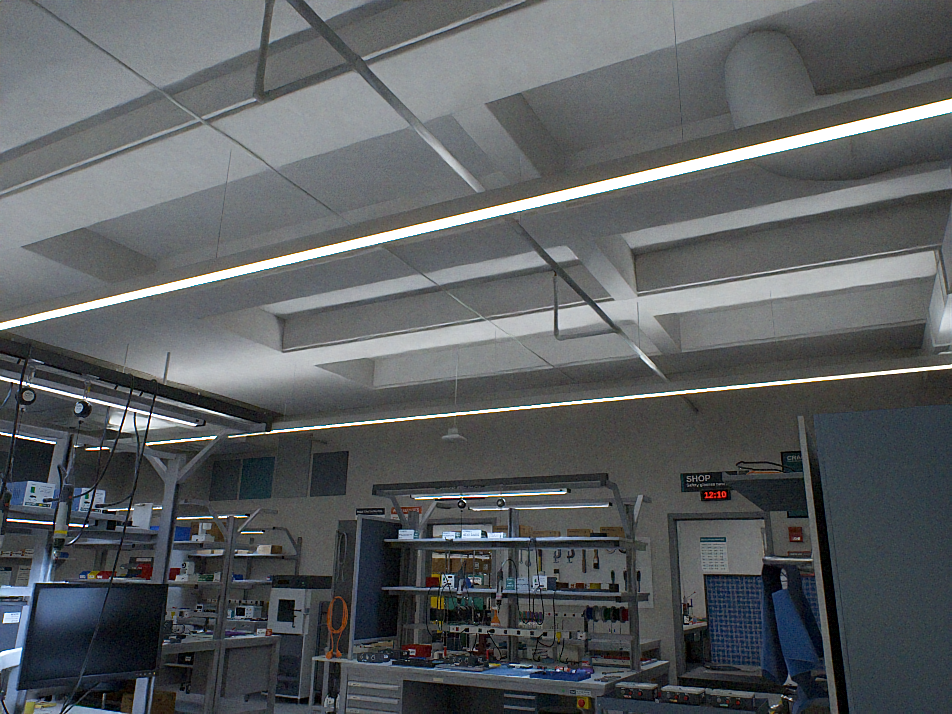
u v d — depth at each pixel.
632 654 4.690
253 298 6.169
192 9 3.365
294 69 3.537
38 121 4.225
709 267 5.729
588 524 8.074
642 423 8.105
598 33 3.117
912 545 1.680
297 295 6.083
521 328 6.765
